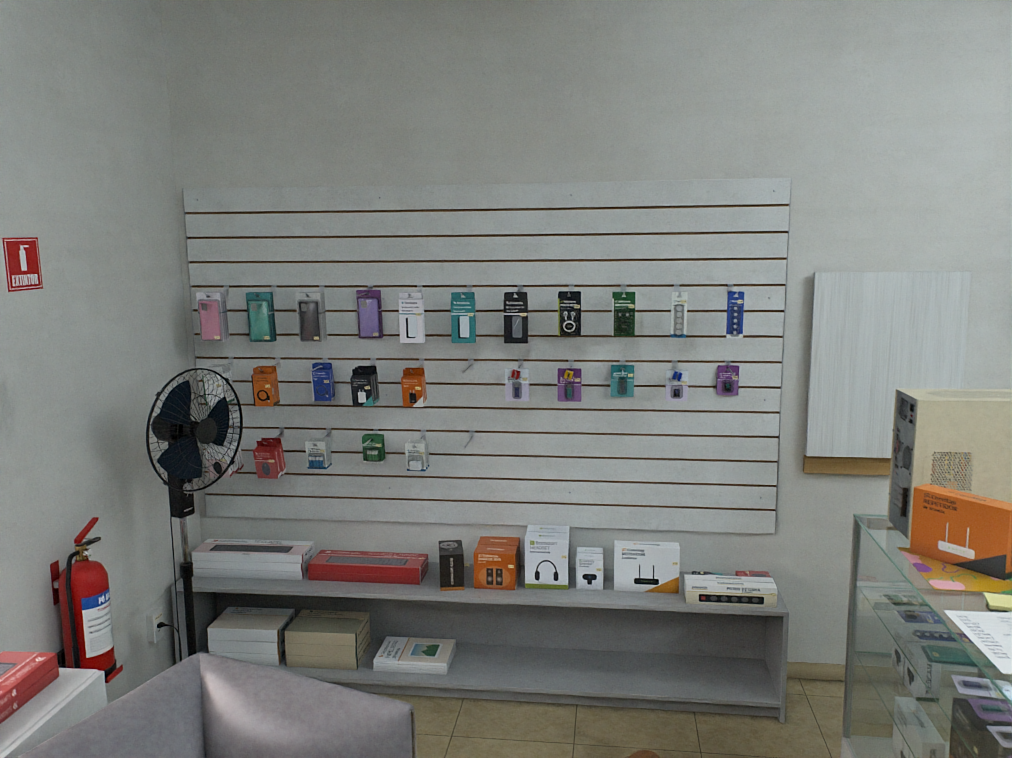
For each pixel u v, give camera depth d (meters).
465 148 3.503
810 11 3.264
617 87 3.392
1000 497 2.493
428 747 3.230
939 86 3.254
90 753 2.018
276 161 3.607
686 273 3.461
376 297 3.597
